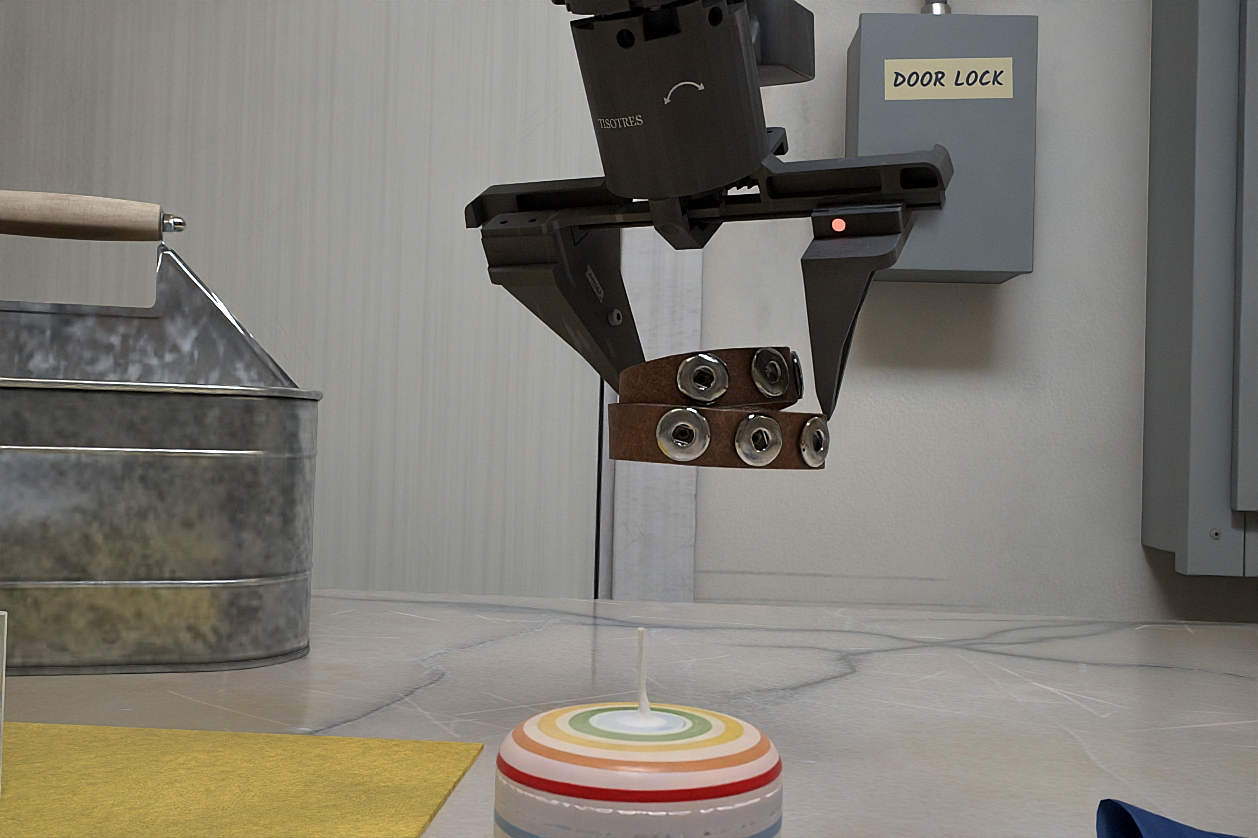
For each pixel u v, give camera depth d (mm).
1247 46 899
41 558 566
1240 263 898
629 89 378
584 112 1053
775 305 1044
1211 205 910
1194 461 907
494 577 1048
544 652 662
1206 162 911
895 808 397
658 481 1027
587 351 450
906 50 957
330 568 1053
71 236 645
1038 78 1040
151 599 578
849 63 1030
